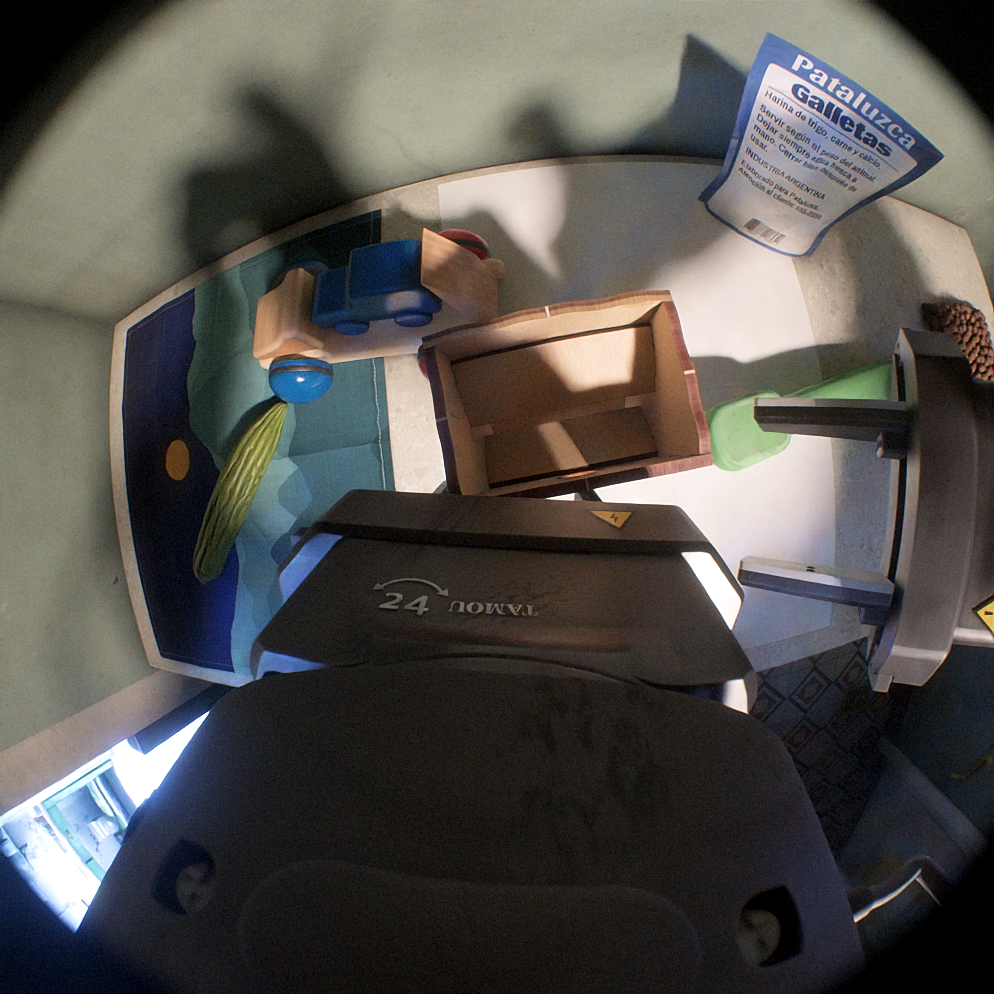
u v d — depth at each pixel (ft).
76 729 0.766
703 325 0.898
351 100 0.610
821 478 0.871
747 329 0.881
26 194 0.308
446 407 0.479
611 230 0.912
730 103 0.612
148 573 1.181
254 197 0.860
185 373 1.101
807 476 0.878
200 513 1.118
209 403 1.090
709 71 0.516
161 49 0.232
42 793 2.485
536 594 0.234
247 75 0.424
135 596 1.213
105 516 1.194
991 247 0.635
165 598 1.173
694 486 0.925
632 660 0.170
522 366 0.544
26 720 0.541
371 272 0.669
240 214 0.913
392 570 0.253
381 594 0.227
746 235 0.845
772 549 0.902
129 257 0.850
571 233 0.927
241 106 0.507
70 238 0.587
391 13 0.376
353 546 0.279
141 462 1.158
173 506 1.133
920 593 0.234
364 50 0.464
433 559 0.268
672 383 0.483
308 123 0.646
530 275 0.948
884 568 0.354
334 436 1.032
